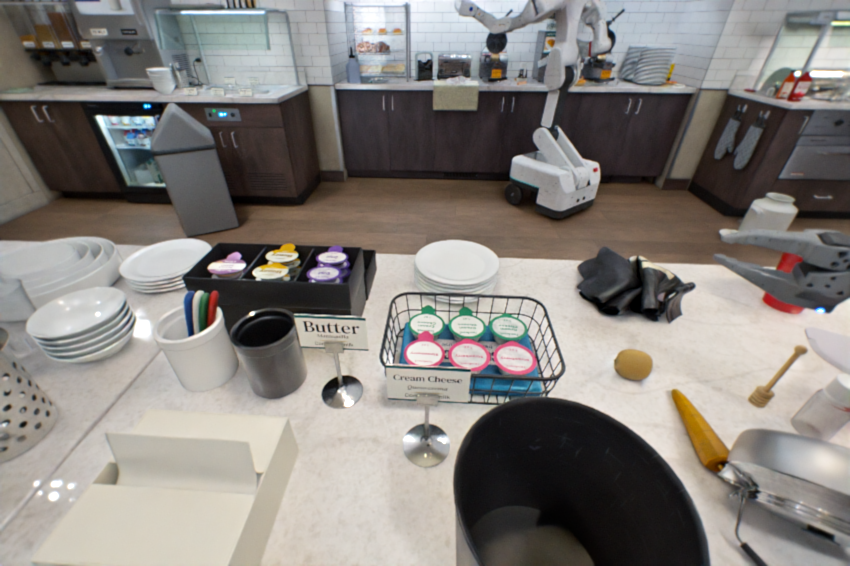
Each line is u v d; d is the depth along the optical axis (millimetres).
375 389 545
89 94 2791
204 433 408
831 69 2703
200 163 2547
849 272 317
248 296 581
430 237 2773
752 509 411
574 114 3320
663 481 277
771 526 397
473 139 3497
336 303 577
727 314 687
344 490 427
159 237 2768
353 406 521
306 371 560
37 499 419
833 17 2416
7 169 2966
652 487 288
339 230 2865
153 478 383
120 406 521
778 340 631
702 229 2887
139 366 581
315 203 3294
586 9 2628
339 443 475
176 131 2396
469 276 700
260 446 396
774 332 647
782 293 357
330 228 2893
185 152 2475
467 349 545
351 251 651
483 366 518
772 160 2730
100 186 3203
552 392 541
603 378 563
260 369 493
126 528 332
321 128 3462
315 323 470
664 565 266
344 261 621
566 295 735
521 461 368
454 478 267
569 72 2713
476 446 315
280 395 527
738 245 2679
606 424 311
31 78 3116
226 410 515
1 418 432
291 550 379
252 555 352
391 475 442
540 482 383
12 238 2752
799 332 647
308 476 441
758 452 365
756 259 2520
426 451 458
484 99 3298
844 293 324
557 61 2648
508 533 388
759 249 2632
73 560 312
